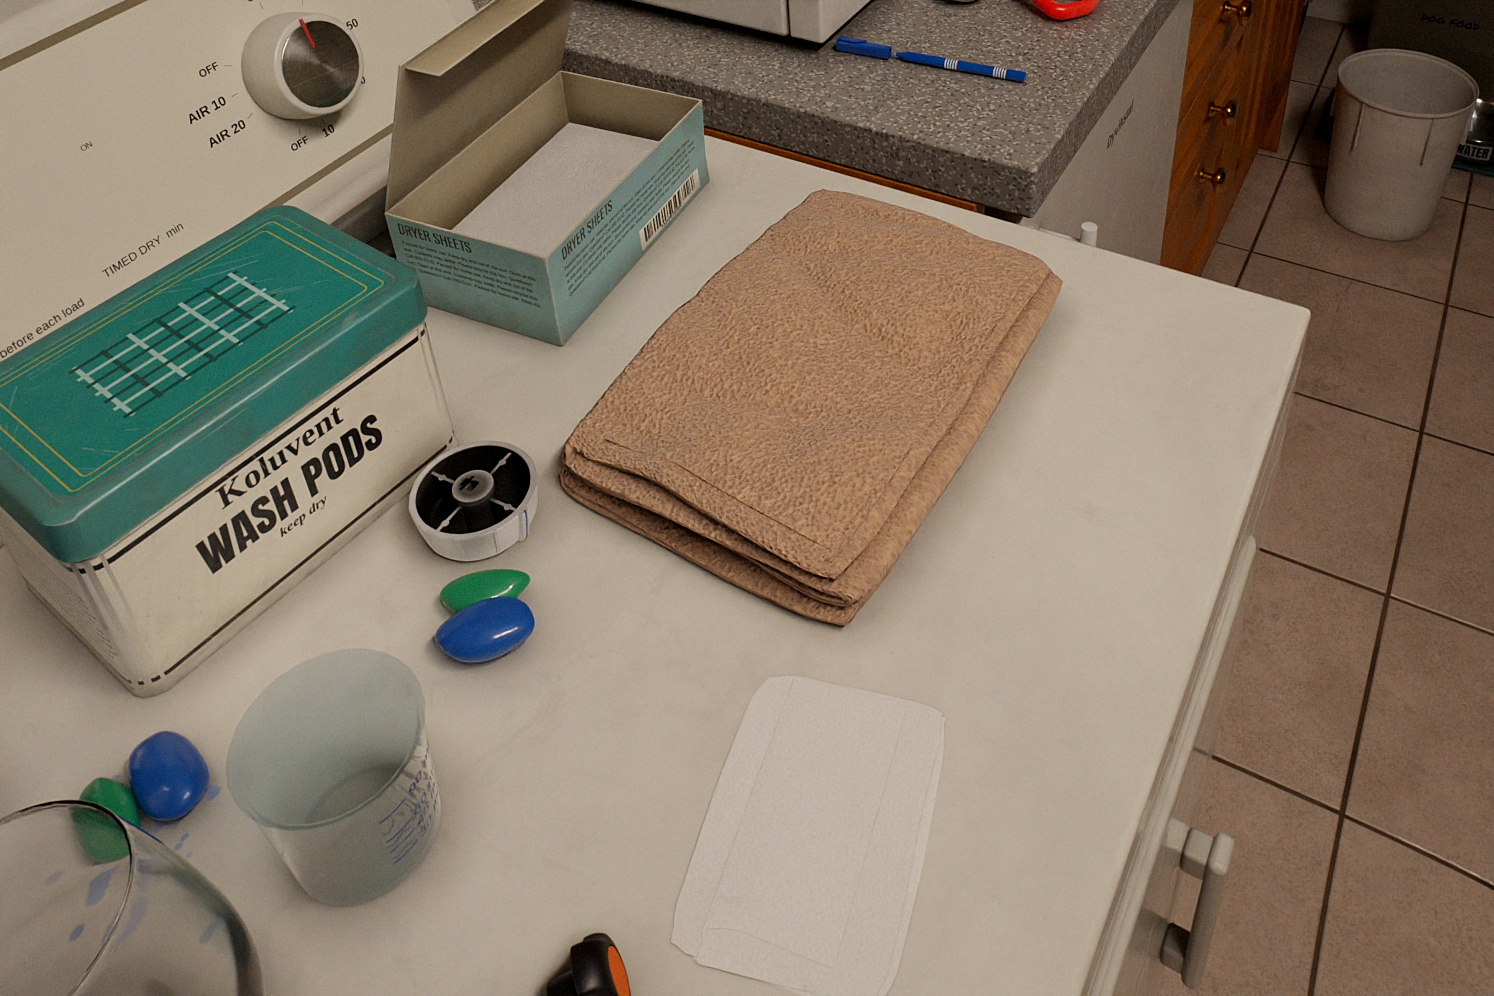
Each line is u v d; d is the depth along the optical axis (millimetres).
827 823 438
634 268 712
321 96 749
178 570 483
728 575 524
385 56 825
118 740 477
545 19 732
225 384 495
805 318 617
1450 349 1914
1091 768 451
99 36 674
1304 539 1627
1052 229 967
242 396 487
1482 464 1717
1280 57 2130
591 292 675
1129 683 479
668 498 536
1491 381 1852
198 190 718
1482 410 1803
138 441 470
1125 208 1194
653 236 728
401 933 413
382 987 400
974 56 917
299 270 556
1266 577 1580
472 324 677
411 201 684
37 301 644
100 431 475
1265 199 2266
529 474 561
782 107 873
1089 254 704
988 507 555
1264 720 1415
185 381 497
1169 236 1531
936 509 555
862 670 490
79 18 666
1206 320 653
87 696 493
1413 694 1432
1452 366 1883
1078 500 556
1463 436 1763
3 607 532
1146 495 557
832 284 640
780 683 486
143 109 693
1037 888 416
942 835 433
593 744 468
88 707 489
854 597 498
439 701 486
